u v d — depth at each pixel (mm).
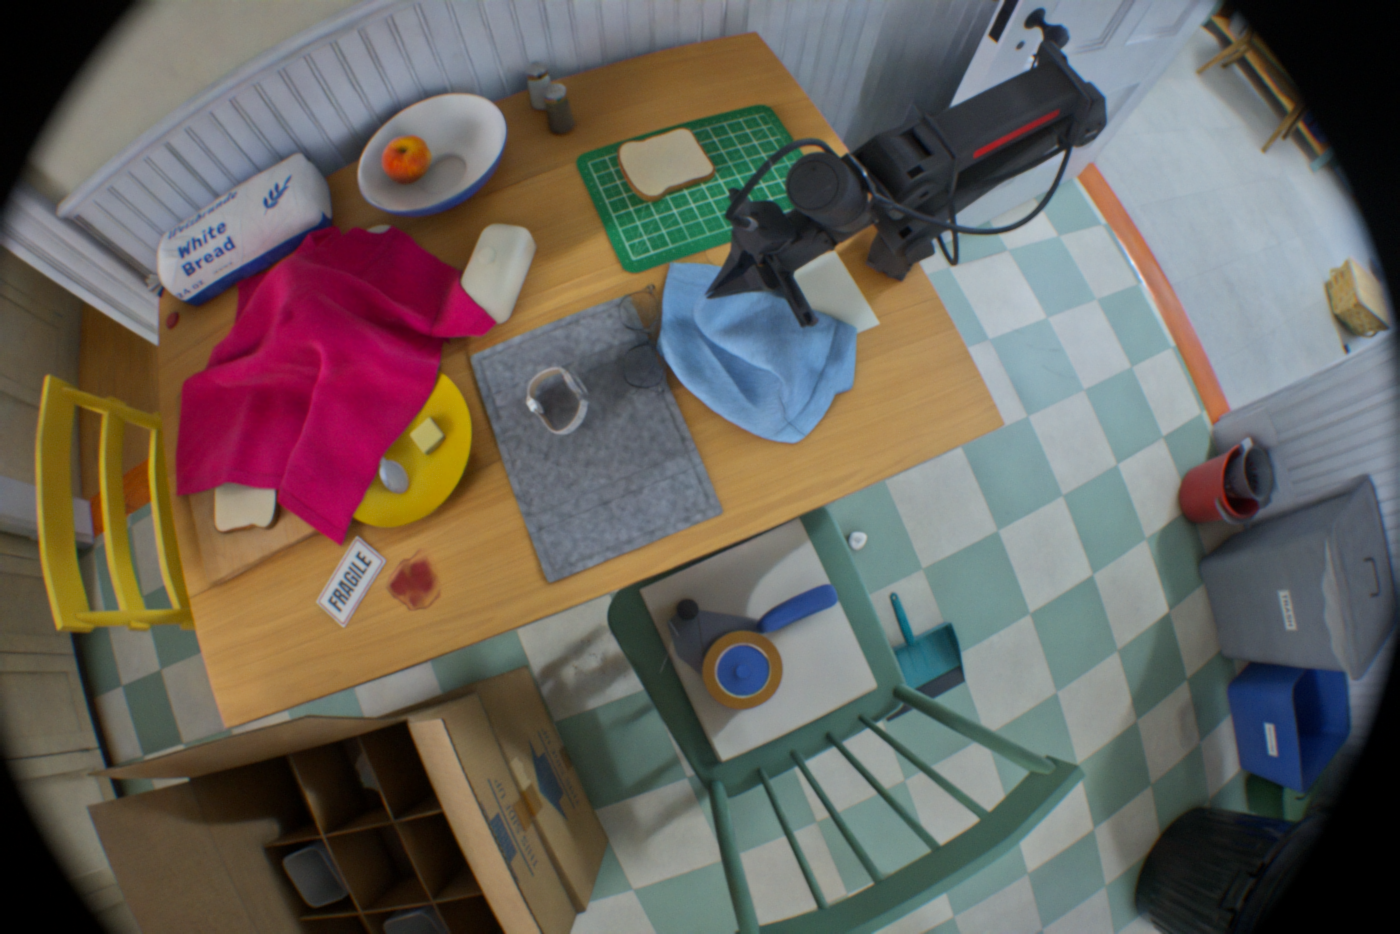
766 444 750
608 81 861
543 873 902
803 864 657
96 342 1598
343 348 684
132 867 501
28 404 1259
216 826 699
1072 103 493
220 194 758
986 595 1454
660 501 733
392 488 728
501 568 721
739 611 986
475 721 951
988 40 766
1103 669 1412
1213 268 1665
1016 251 1641
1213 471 1348
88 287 709
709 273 786
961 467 1515
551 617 1444
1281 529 1171
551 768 1212
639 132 839
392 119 766
